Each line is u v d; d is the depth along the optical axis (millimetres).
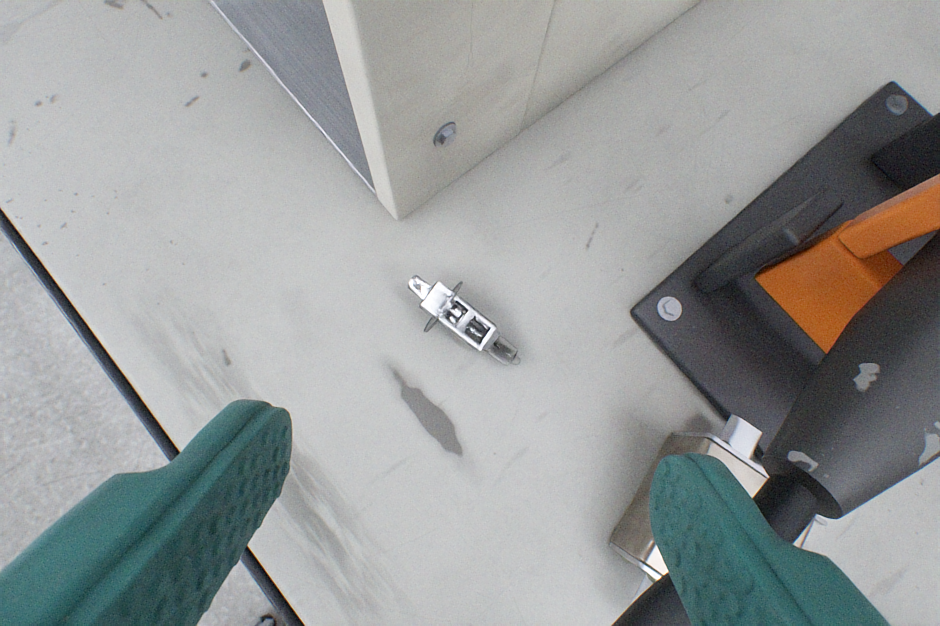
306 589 166
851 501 99
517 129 205
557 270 199
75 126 197
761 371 190
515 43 149
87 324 181
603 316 196
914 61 236
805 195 209
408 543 172
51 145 194
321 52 209
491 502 177
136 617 54
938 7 245
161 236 190
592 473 182
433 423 181
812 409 107
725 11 235
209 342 182
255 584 965
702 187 213
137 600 53
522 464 181
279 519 171
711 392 187
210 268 188
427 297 175
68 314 182
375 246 195
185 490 66
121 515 59
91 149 195
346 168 202
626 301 198
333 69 207
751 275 198
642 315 191
